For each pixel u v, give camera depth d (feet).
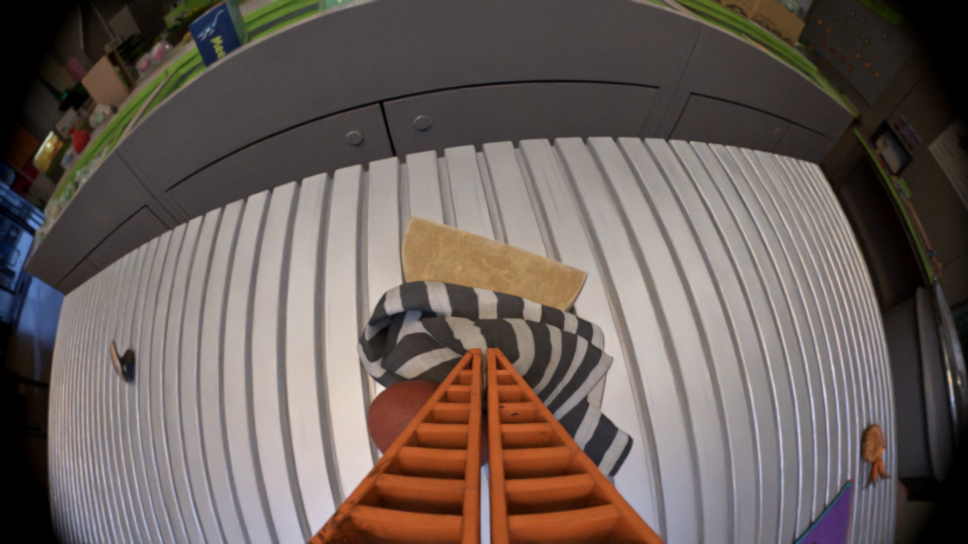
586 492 0.178
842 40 2.109
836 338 0.761
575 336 0.654
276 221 0.905
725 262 0.877
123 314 0.728
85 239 0.755
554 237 0.890
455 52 1.012
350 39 0.836
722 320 0.797
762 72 1.069
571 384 0.639
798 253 0.921
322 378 0.750
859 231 4.183
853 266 0.918
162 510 0.426
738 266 0.874
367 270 0.841
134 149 0.668
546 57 1.093
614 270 0.853
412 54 0.977
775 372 0.722
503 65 1.107
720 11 1.219
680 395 0.741
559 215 0.920
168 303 0.779
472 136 1.438
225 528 0.485
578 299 0.818
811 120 1.377
